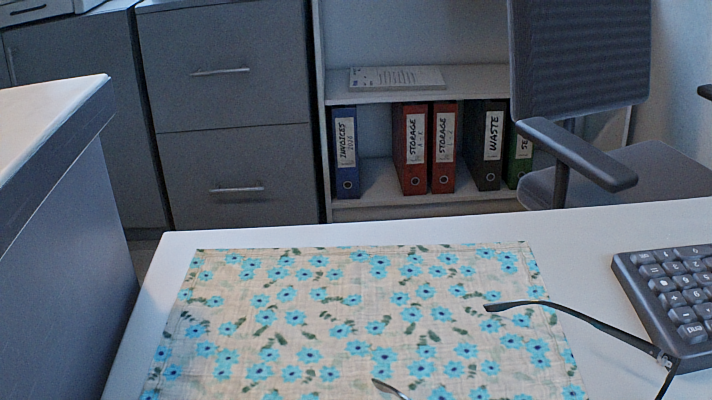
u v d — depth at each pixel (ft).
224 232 1.671
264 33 4.901
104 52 4.875
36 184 0.930
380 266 1.494
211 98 5.171
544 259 1.484
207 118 5.265
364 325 1.294
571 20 3.449
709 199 1.702
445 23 6.227
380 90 5.690
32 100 1.166
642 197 3.290
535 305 1.318
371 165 6.834
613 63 3.713
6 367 0.802
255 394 1.113
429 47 6.361
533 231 1.606
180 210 5.738
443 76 6.059
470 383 1.116
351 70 6.173
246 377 1.156
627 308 1.277
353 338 1.257
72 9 4.665
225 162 5.497
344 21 6.176
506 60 6.462
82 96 1.160
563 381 1.093
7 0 4.554
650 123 5.482
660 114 5.246
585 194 3.360
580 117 6.849
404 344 1.233
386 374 1.155
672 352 1.051
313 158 5.682
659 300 1.206
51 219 1.043
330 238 1.625
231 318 1.328
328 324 1.303
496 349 1.198
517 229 1.620
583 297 1.332
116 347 1.317
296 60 5.039
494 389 1.095
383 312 1.333
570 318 1.269
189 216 5.777
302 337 1.266
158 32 4.827
